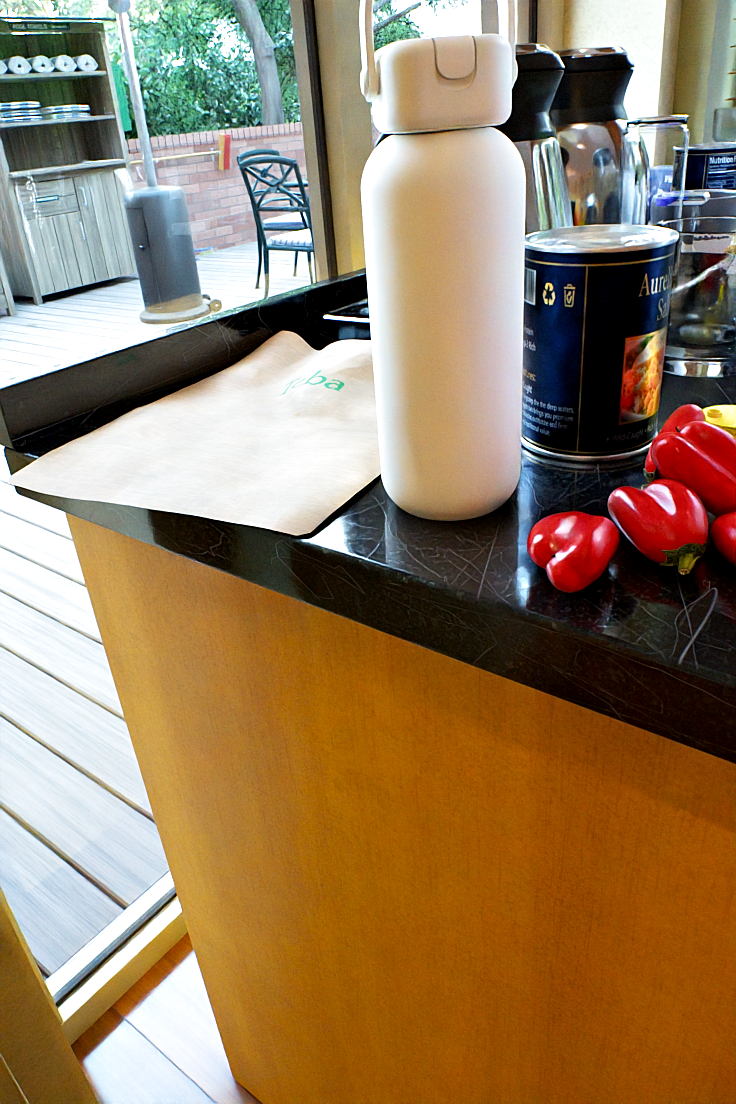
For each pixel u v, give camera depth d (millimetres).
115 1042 1068
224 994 884
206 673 584
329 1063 778
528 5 1394
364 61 333
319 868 608
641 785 371
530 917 469
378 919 585
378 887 565
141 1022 1090
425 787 478
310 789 564
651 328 432
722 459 371
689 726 306
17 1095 627
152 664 633
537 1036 521
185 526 465
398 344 369
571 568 326
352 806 539
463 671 413
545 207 660
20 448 564
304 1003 748
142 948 1137
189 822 727
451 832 481
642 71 1373
